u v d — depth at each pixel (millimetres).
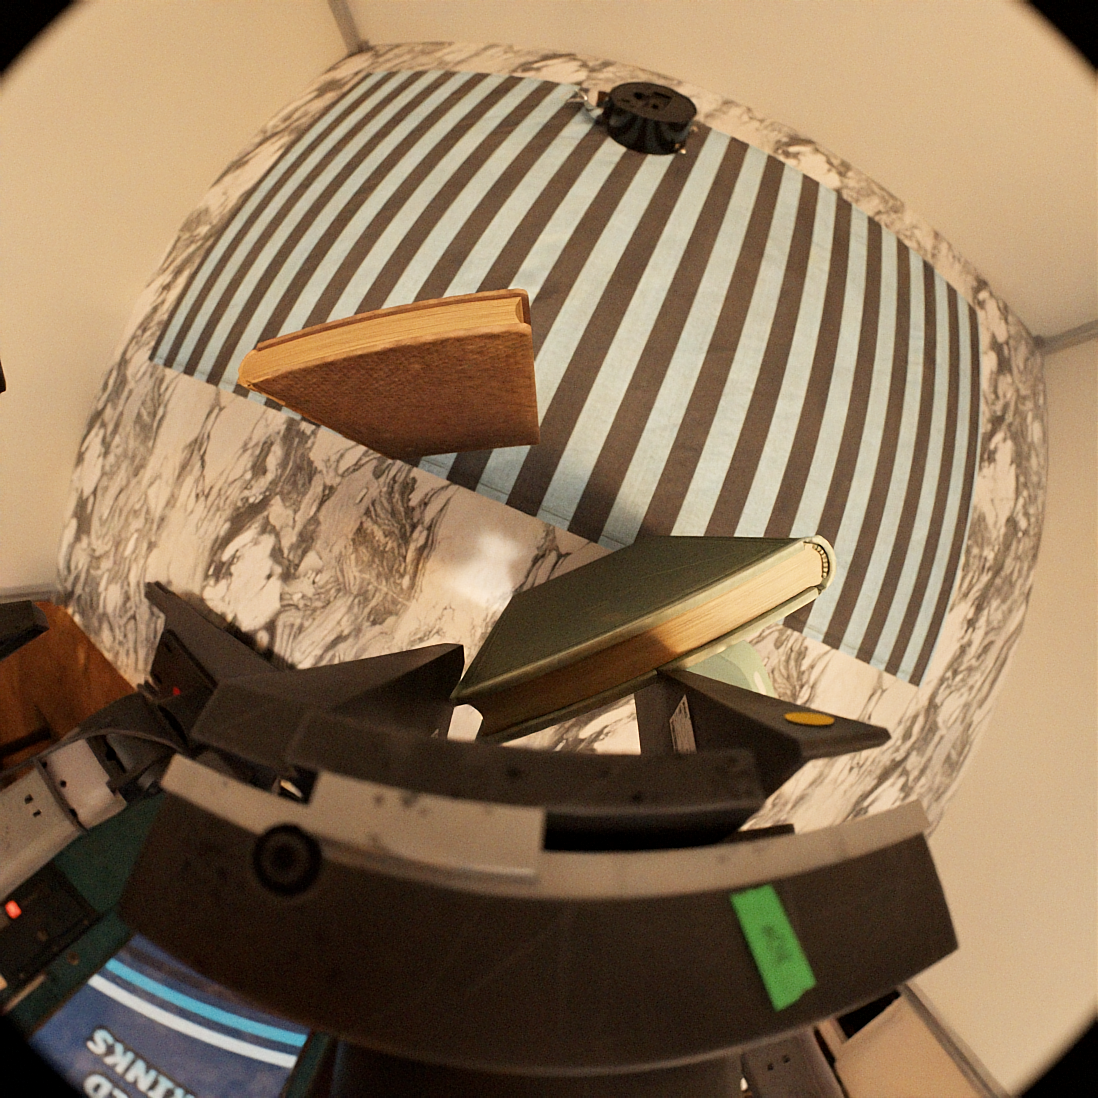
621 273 320
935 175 240
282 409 319
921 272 321
